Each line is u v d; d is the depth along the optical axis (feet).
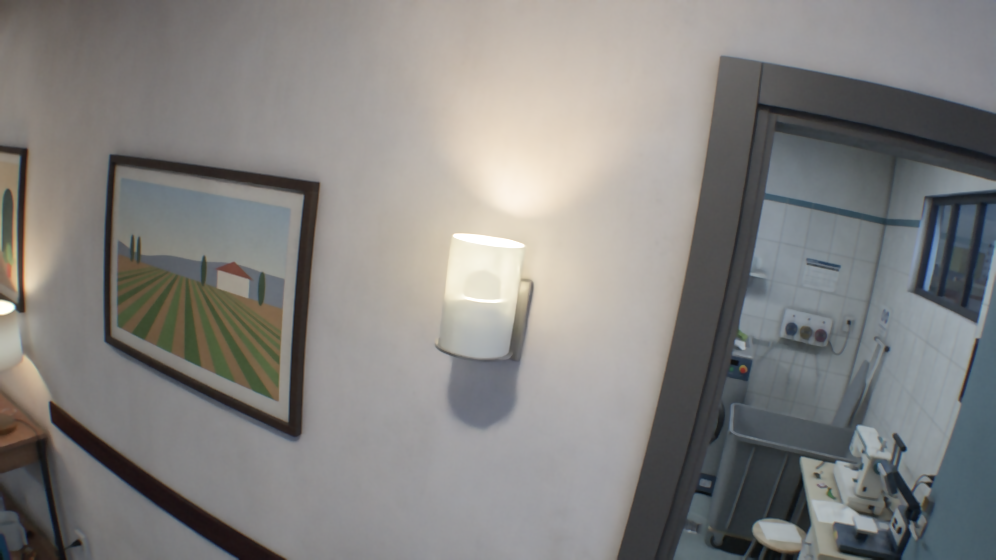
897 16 2.344
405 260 3.527
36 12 5.232
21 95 5.448
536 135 3.134
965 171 2.505
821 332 13.315
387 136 3.481
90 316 5.058
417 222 3.467
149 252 4.456
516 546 3.475
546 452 3.324
